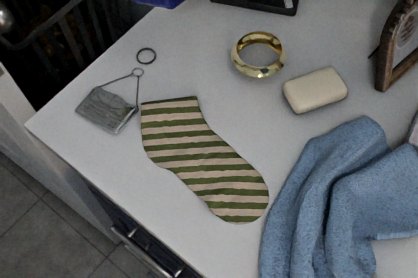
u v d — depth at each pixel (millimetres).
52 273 1455
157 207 634
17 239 1507
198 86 717
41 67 1586
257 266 594
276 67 700
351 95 700
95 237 1501
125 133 686
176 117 686
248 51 743
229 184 638
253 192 636
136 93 716
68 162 670
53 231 1515
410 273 584
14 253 1488
